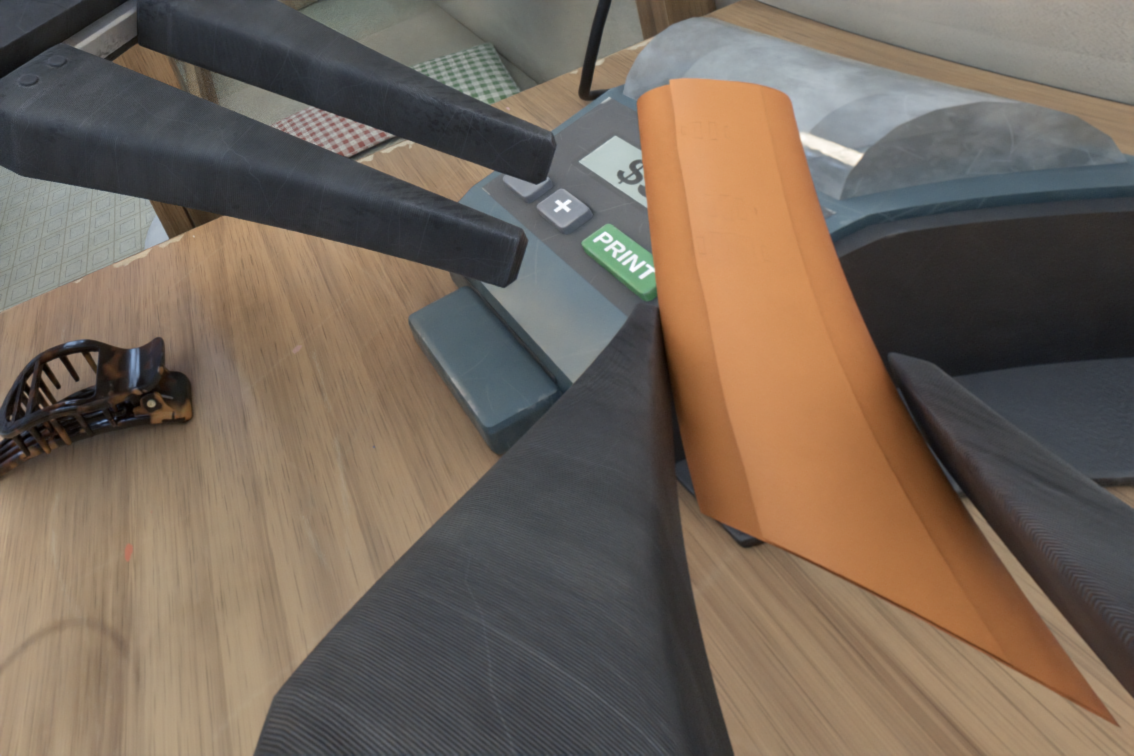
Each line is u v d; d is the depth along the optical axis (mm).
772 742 221
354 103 183
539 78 839
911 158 271
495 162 168
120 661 278
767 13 447
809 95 281
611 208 297
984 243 253
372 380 333
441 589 82
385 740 70
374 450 304
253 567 284
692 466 126
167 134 155
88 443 366
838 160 274
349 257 405
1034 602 234
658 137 145
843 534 112
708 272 128
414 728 71
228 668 262
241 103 1086
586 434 105
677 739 73
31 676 288
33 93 165
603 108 341
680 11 503
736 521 118
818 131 274
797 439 116
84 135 156
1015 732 221
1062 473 108
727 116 137
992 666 227
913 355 262
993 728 221
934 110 279
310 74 187
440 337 315
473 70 896
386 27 1116
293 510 296
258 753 71
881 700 223
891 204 253
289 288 403
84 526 327
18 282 1829
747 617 234
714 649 231
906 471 115
